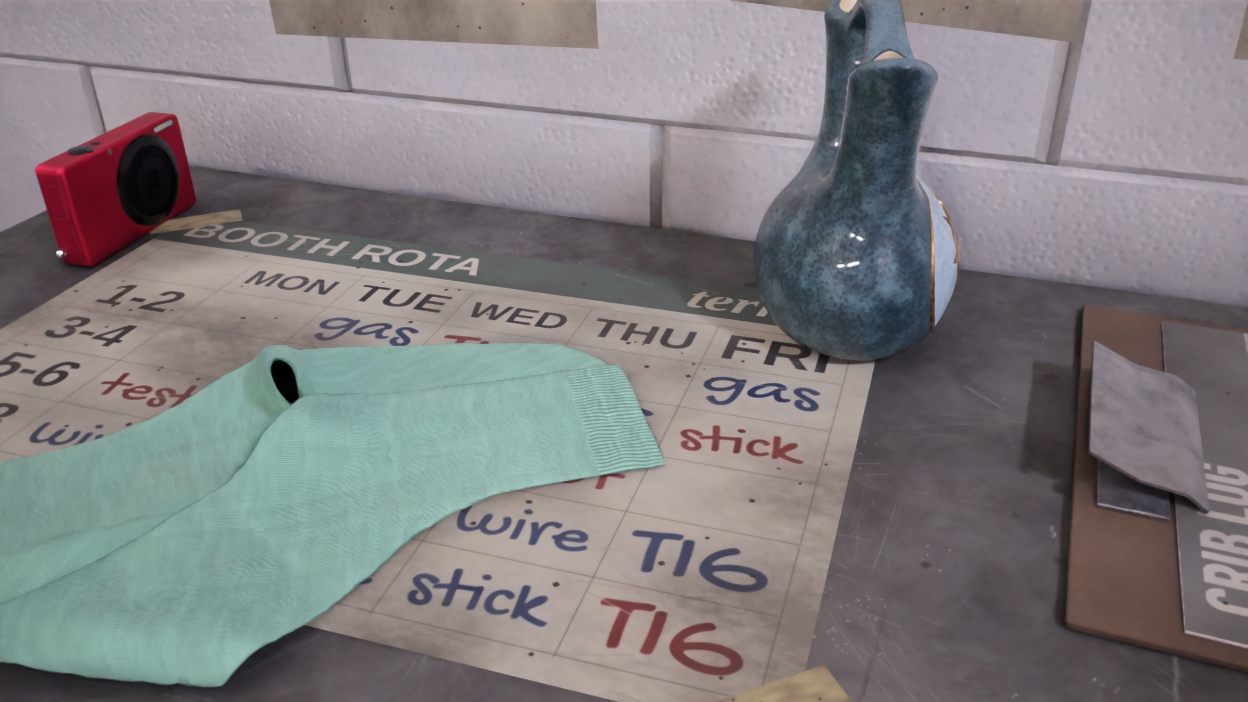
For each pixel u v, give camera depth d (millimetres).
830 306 440
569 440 417
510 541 369
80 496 389
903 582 351
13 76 738
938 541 368
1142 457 386
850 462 407
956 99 531
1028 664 319
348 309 519
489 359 471
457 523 378
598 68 588
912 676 316
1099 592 341
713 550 364
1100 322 494
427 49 618
